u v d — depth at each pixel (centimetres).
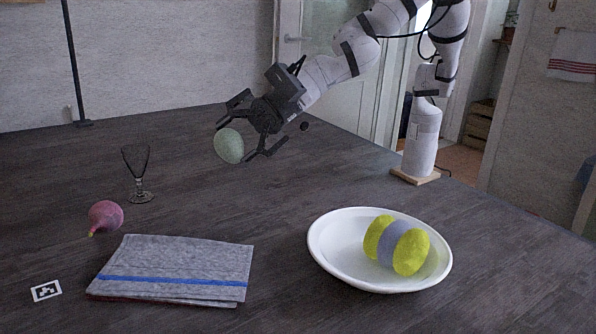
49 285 82.5
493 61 391.4
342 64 86.1
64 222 102.2
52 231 98.6
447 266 84.8
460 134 401.0
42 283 82.9
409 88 428.1
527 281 91.4
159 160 136.6
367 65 88.0
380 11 86.6
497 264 96.3
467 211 117.4
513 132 229.6
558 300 86.5
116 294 79.0
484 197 125.5
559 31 196.4
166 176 126.7
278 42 231.3
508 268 95.2
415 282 87.2
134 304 79.2
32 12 171.9
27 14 171.2
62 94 189.2
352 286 87.0
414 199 122.1
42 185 117.8
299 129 169.8
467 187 131.6
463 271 93.4
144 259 88.6
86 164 131.1
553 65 201.9
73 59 150.8
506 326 79.2
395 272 90.7
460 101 390.1
